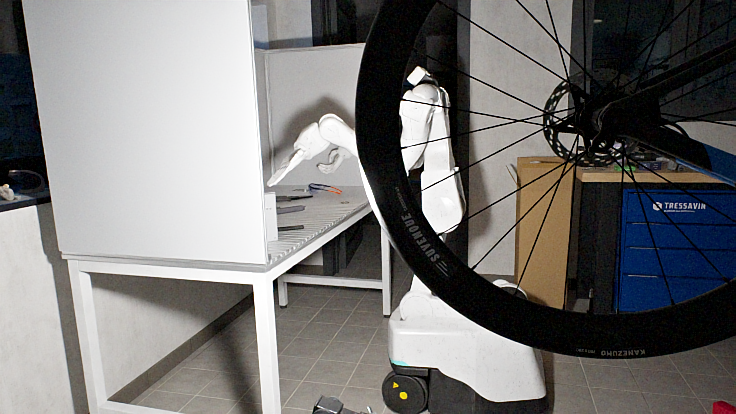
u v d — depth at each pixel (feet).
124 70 4.602
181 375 7.651
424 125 5.661
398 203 2.383
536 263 8.936
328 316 9.744
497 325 2.374
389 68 2.278
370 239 15.664
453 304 2.409
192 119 4.498
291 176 9.779
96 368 5.554
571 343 2.300
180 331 8.090
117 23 4.530
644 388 6.946
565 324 2.297
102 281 6.460
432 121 6.207
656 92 1.834
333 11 11.510
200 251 4.743
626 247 8.058
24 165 6.872
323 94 9.281
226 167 4.493
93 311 5.493
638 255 8.066
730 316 2.108
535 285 9.014
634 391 6.880
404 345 6.175
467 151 10.778
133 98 4.632
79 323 5.428
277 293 11.094
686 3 9.386
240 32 4.211
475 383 6.038
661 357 7.792
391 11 2.233
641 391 6.875
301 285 11.576
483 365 6.056
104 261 5.123
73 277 5.327
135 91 4.612
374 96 2.314
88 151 4.892
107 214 4.973
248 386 7.284
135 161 4.758
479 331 6.088
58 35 4.735
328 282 9.799
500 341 6.088
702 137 9.649
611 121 1.871
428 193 6.315
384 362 7.877
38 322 5.564
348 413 2.727
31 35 4.823
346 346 8.458
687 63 2.176
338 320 9.541
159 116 4.590
